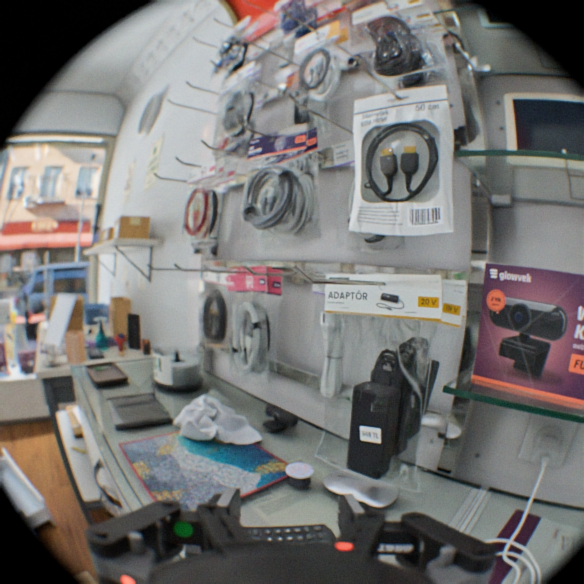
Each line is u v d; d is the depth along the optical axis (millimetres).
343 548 78
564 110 246
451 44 367
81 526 1030
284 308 736
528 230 380
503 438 418
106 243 1219
